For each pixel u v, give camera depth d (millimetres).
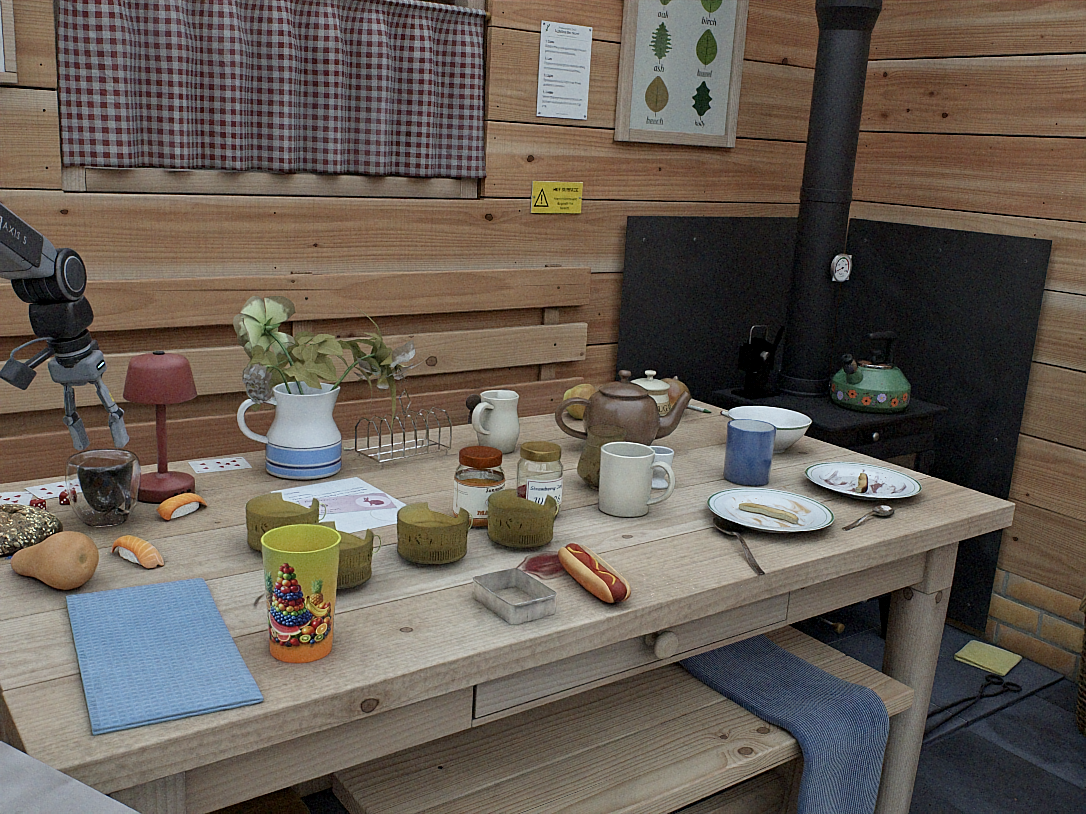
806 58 2922
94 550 1229
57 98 1879
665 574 1371
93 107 1901
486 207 2422
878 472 1819
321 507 1538
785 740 1574
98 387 1215
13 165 1837
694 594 1322
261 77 2086
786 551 1475
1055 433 2714
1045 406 2728
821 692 1701
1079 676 2518
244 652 1105
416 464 1769
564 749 1517
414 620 1200
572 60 2463
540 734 1552
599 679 1346
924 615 1755
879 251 3054
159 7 1923
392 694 1080
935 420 2958
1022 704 2613
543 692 1289
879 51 3028
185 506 1477
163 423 1529
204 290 2045
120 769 925
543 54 2413
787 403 2665
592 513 1582
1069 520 2707
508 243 2480
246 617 1184
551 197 2516
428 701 1189
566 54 2449
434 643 1149
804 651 1860
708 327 2892
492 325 2508
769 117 2890
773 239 2964
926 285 2940
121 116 1906
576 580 1317
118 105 1900
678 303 2805
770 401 2676
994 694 2618
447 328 2436
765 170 2927
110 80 1888
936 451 2965
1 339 1890
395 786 1409
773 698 1676
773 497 1657
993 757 2371
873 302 3087
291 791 1378
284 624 1077
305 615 1074
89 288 1921
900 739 1821
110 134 1911
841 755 1613
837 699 1666
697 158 2769
